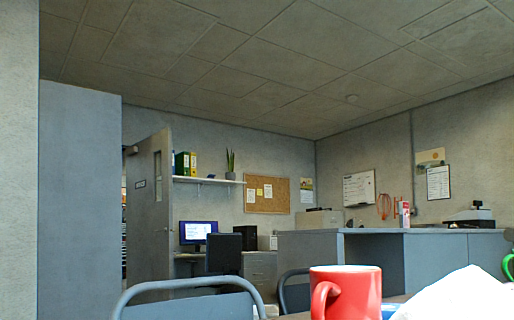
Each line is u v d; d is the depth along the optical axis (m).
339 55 3.498
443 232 3.098
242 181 5.554
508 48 3.421
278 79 3.993
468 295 0.365
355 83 4.135
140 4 2.686
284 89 4.251
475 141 4.315
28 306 1.979
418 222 4.887
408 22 2.984
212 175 5.020
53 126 2.090
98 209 2.209
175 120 4.967
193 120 5.124
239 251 4.155
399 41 3.269
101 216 2.218
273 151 5.930
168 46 3.269
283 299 1.102
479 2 2.740
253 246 5.031
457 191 4.478
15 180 1.970
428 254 3.003
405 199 5.046
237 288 4.812
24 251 1.979
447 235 3.191
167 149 3.746
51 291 2.047
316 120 5.393
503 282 1.033
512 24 3.030
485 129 4.228
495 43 3.328
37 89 2.049
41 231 2.032
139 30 3.014
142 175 4.180
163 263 3.775
